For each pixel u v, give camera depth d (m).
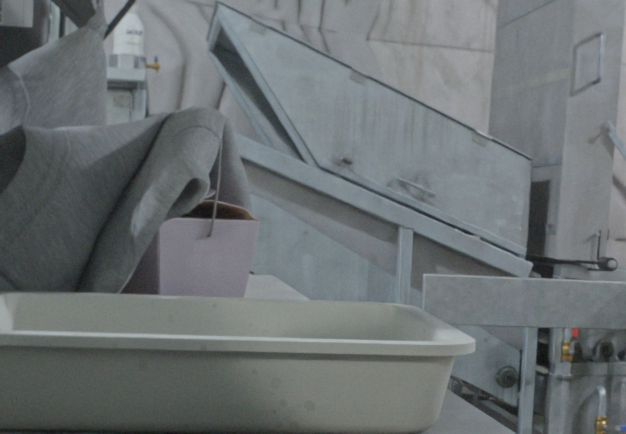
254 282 1.172
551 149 3.533
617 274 3.545
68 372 0.357
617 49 3.424
